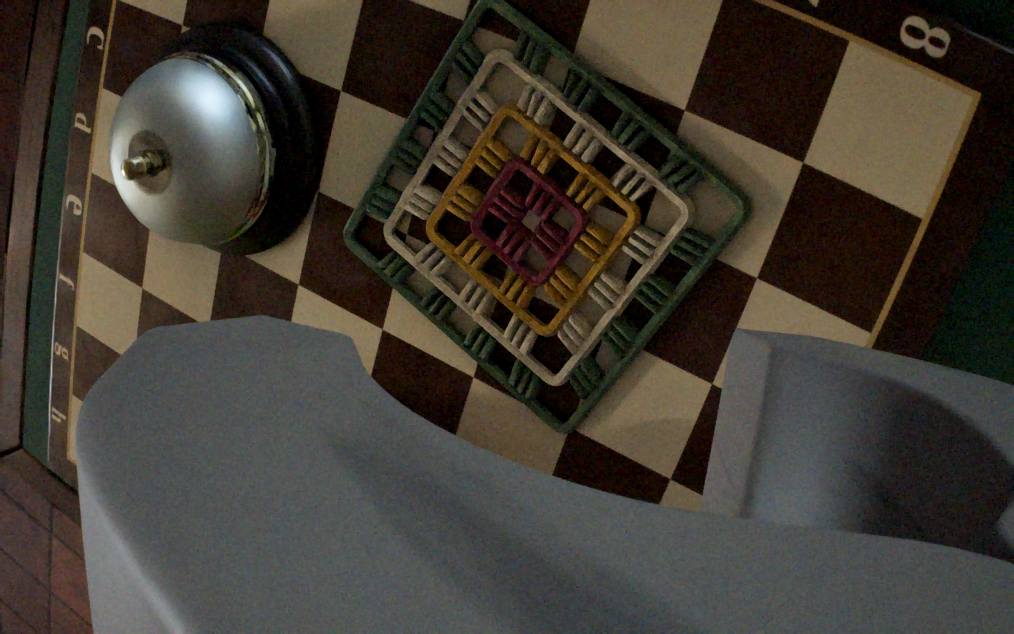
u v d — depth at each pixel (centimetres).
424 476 6.7
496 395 35.8
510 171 32.5
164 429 7.1
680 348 32.3
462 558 5.8
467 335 35.4
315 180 36.0
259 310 39.3
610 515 6.5
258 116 34.1
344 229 36.0
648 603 5.5
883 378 10.2
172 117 33.1
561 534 6.2
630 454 34.3
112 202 41.2
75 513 51.6
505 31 31.5
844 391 10.7
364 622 5.1
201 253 39.8
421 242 35.2
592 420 34.5
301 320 38.6
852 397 10.6
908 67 26.6
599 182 31.3
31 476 52.5
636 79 30.2
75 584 181.4
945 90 26.3
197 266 40.1
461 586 5.5
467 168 33.1
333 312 37.8
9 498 182.8
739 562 6.0
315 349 9.9
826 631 5.3
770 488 11.9
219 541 5.7
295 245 37.6
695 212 30.7
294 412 7.6
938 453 9.2
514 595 5.5
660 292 31.7
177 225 34.7
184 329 11.5
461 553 5.9
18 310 48.5
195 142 33.1
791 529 6.5
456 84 32.8
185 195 33.8
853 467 10.6
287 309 38.7
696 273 30.9
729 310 31.2
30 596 191.5
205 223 34.6
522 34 30.8
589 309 33.3
